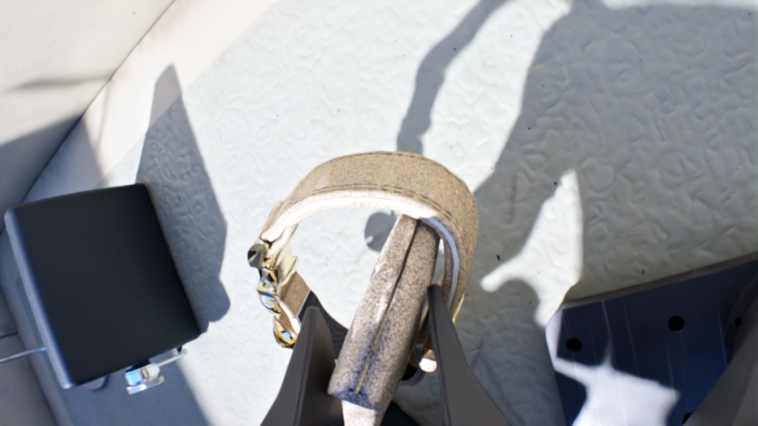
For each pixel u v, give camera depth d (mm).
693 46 177
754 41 163
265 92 286
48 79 325
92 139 383
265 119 288
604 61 196
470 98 227
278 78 280
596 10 195
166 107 332
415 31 237
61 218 289
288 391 130
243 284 309
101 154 378
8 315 522
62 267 279
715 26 171
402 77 243
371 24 249
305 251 282
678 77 181
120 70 356
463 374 120
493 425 107
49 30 283
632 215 195
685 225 184
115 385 408
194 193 323
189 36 315
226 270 316
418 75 239
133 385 289
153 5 316
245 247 305
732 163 173
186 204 329
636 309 187
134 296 304
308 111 272
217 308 324
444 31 230
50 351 263
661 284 183
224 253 315
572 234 209
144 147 346
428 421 253
